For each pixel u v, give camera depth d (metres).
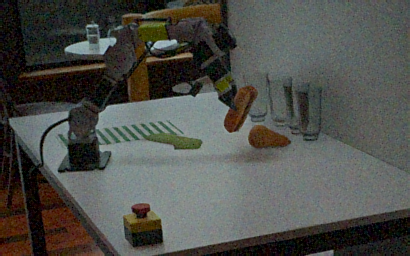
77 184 2.644
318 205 2.361
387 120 2.637
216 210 2.368
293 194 2.455
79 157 2.802
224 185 2.560
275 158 2.782
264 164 2.730
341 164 2.687
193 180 2.619
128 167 2.777
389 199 2.375
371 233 2.300
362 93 2.744
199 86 2.723
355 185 2.498
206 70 2.714
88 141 2.786
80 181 2.670
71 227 4.896
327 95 2.958
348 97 2.829
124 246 2.164
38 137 3.181
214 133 3.101
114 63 2.706
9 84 5.653
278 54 3.253
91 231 2.434
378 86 2.651
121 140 3.076
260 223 2.260
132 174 2.707
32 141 3.133
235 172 2.670
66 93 5.795
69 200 2.655
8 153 5.291
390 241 3.063
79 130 2.776
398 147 2.607
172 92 5.674
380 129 2.683
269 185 2.538
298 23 3.062
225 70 2.719
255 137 2.858
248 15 3.441
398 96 2.560
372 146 2.744
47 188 5.568
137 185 2.604
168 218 2.330
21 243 4.711
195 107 3.481
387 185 2.483
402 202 2.348
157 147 2.974
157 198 2.485
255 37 3.416
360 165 2.668
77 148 2.792
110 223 2.319
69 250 4.582
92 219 2.354
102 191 2.569
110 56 2.701
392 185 2.480
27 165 3.487
